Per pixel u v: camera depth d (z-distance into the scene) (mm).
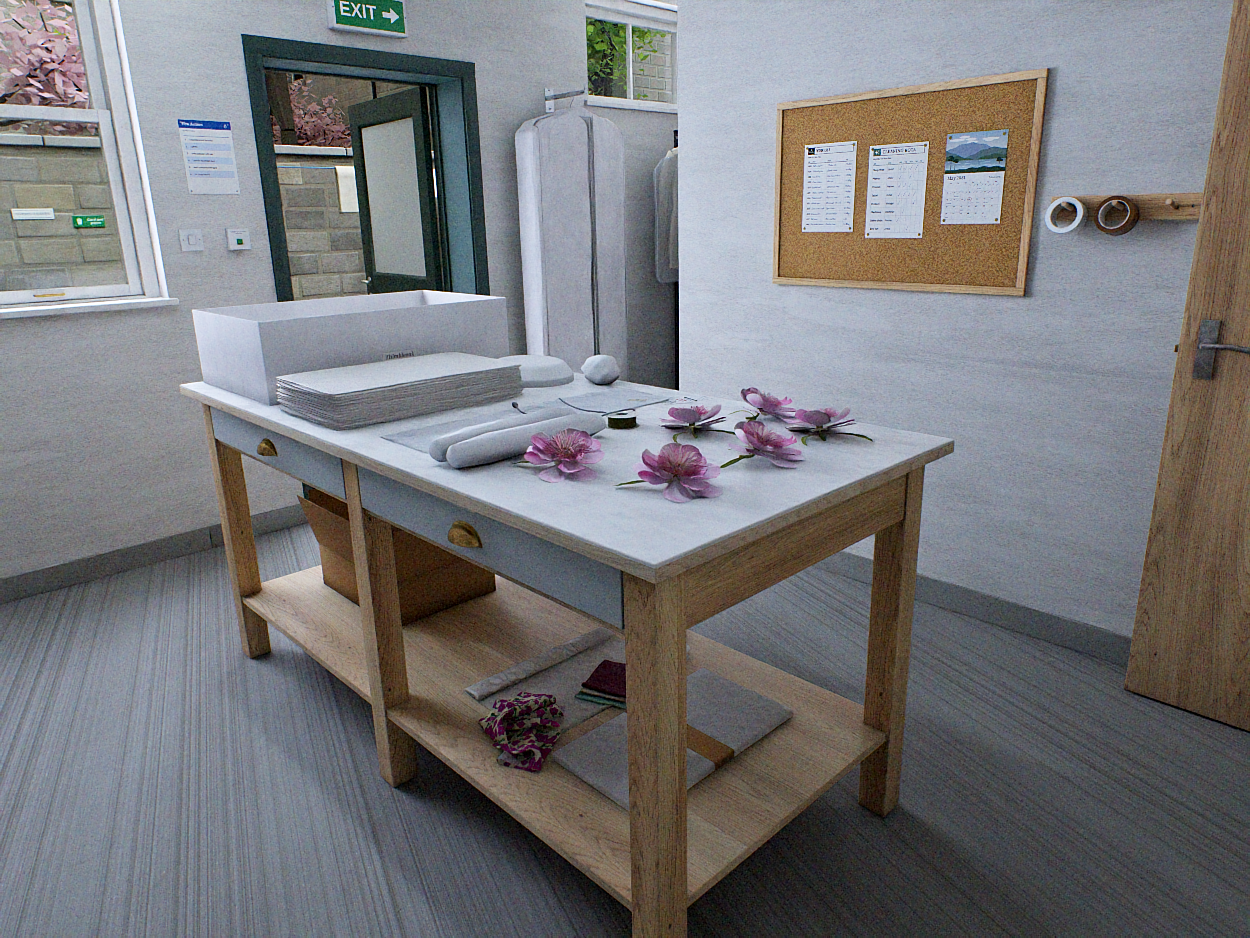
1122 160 2324
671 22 5189
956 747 2219
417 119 4384
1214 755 2164
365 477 1850
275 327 2190
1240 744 2206
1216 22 2115
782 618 2942
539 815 1674
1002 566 2815
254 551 2688
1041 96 2418
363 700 2495
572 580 1377
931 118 2662
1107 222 2381
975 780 2089
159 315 3387
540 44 4400
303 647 2375
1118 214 2342
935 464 2912
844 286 3000
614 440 1806
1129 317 2392
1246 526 2154
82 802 2079
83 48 3192
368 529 1923
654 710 1295
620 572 1285
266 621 2759
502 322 2685
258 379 2235
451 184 4359
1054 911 1696
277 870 1847
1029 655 2665
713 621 2931
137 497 3454
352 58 3718
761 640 2794
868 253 2913
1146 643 2385
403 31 3822
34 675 2673
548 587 1431
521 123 4408
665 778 1338
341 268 7454
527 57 4360
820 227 3024
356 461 1772
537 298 4416
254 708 2466
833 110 2895
